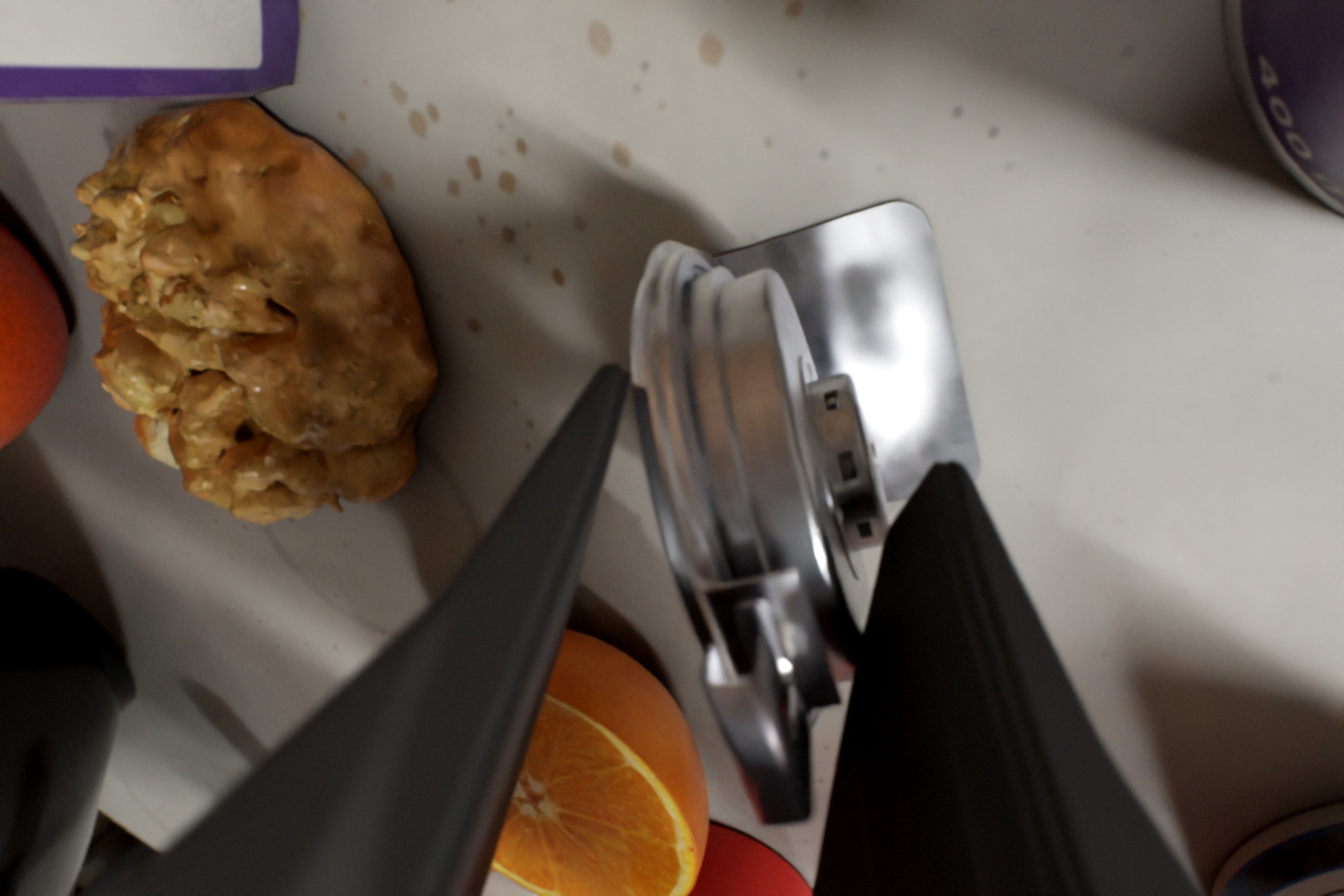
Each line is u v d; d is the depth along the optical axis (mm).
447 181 124
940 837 52
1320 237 86
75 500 219
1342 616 106
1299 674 112
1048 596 121
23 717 208
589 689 131
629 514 144
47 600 246
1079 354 101
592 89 108
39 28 87
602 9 102
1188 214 90
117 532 219
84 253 128
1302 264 88
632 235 117
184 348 128
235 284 120
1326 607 106
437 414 150
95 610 249
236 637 224
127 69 97
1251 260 90
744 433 65
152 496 203
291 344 129
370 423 134
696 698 163
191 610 226
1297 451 98
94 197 132
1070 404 105
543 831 152
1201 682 118
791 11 94
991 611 54
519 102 113
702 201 110
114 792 329
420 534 170
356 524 177
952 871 50
